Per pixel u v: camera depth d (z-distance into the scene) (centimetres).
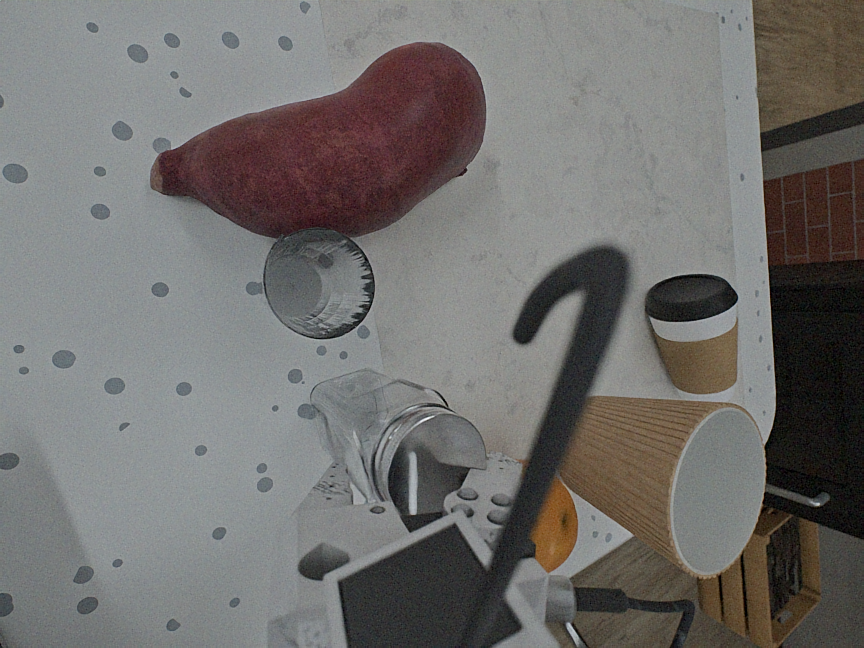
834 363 131.5
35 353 19.1
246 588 23.6
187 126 21.5
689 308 33.5
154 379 21.3
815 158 151.7
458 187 29.0
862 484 94.9
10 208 18.6
